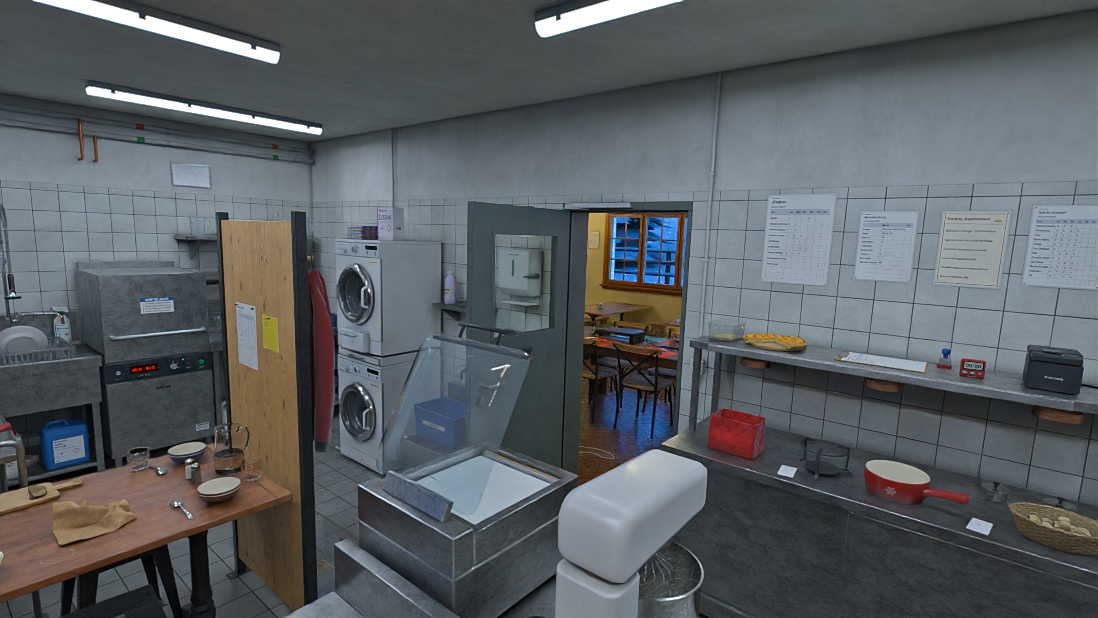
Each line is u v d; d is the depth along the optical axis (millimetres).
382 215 3962
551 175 3502
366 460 4135
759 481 2196
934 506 1958
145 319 3875
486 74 2915
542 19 2059
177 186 4587
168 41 2557
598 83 3014
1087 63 1920
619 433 5079
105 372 3726
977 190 2141
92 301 3806
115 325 3744
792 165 2571
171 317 3998
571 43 2406
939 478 2199
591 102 3259
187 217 4666
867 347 2434
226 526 3285
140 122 4343
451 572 1161
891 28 2124
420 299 4099
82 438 3749
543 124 3507
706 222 2862
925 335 2291
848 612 2032
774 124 2606
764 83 2619
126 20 2114
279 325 2275
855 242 2428
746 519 2275
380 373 3899
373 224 4833
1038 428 2087
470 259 2788
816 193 2512
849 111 2401
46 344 3620
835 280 2493
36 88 3561
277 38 2467
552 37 2341
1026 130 2037
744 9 1996
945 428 2275
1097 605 1592
